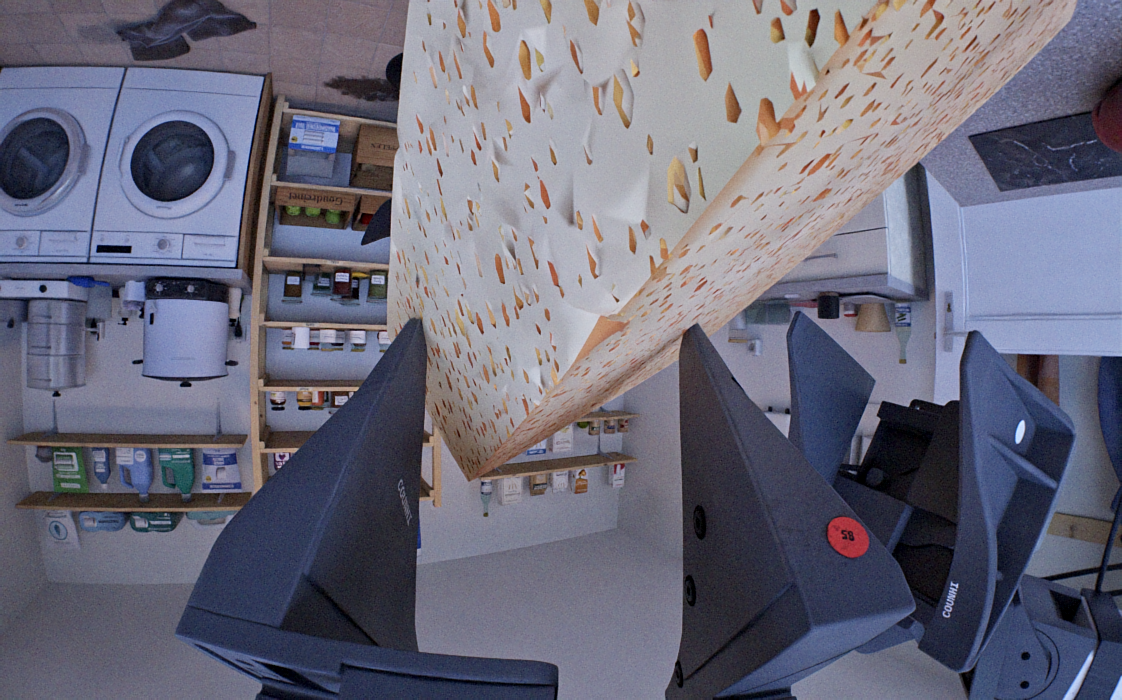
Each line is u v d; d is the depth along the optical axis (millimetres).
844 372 186
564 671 1622
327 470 78
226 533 66
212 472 1865
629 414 3000
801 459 78
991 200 478
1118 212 732
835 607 56
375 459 89
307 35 1346
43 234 1159
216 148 1449
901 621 148
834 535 65
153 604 1634
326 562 68
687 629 106
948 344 1240
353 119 1896
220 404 2021
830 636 57
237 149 1526
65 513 1500
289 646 53
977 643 103
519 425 92
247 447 2088
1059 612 146
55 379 1300
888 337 1654
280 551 64
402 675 53
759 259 80
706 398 99
